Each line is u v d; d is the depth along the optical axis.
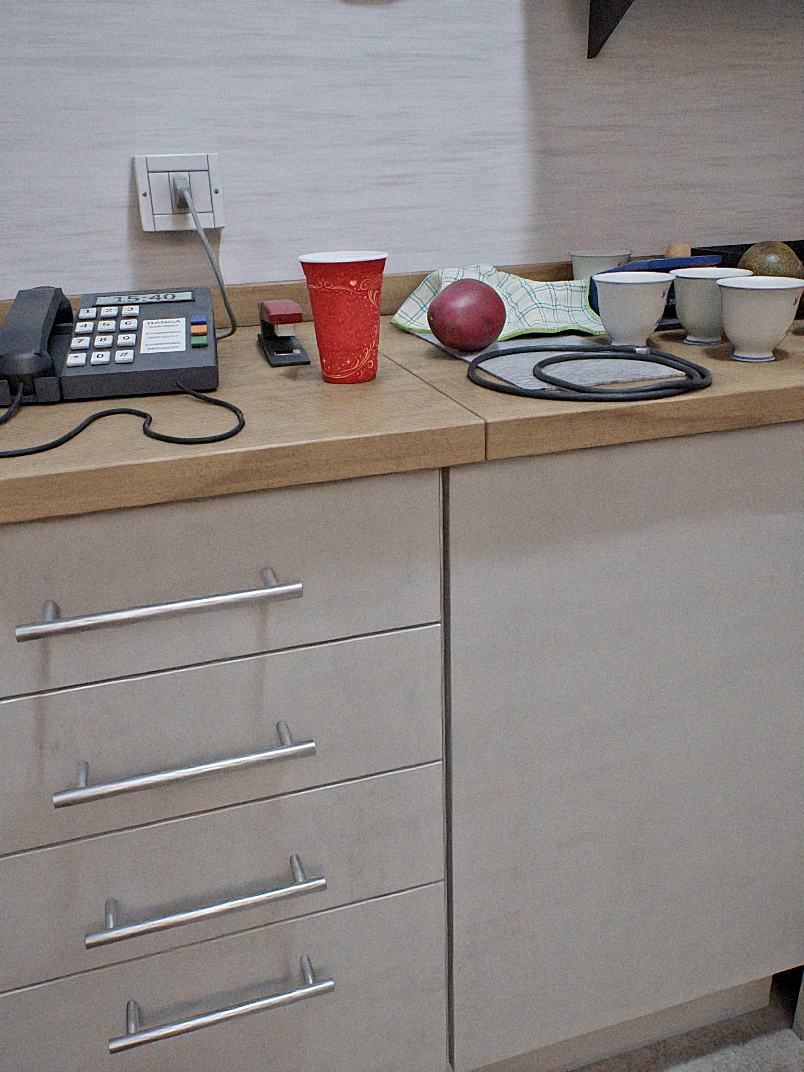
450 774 0.821
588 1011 1.003
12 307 0.815
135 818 0.735
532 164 1.173
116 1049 0.763
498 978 0.938
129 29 0.986
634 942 0.983
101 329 0.836
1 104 0.976
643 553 0.789
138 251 1.071
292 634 0.715
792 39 1.215
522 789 0.850
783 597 0.858
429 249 1.174
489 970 0.930
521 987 0.955
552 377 0.757
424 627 0.750
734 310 0.814
